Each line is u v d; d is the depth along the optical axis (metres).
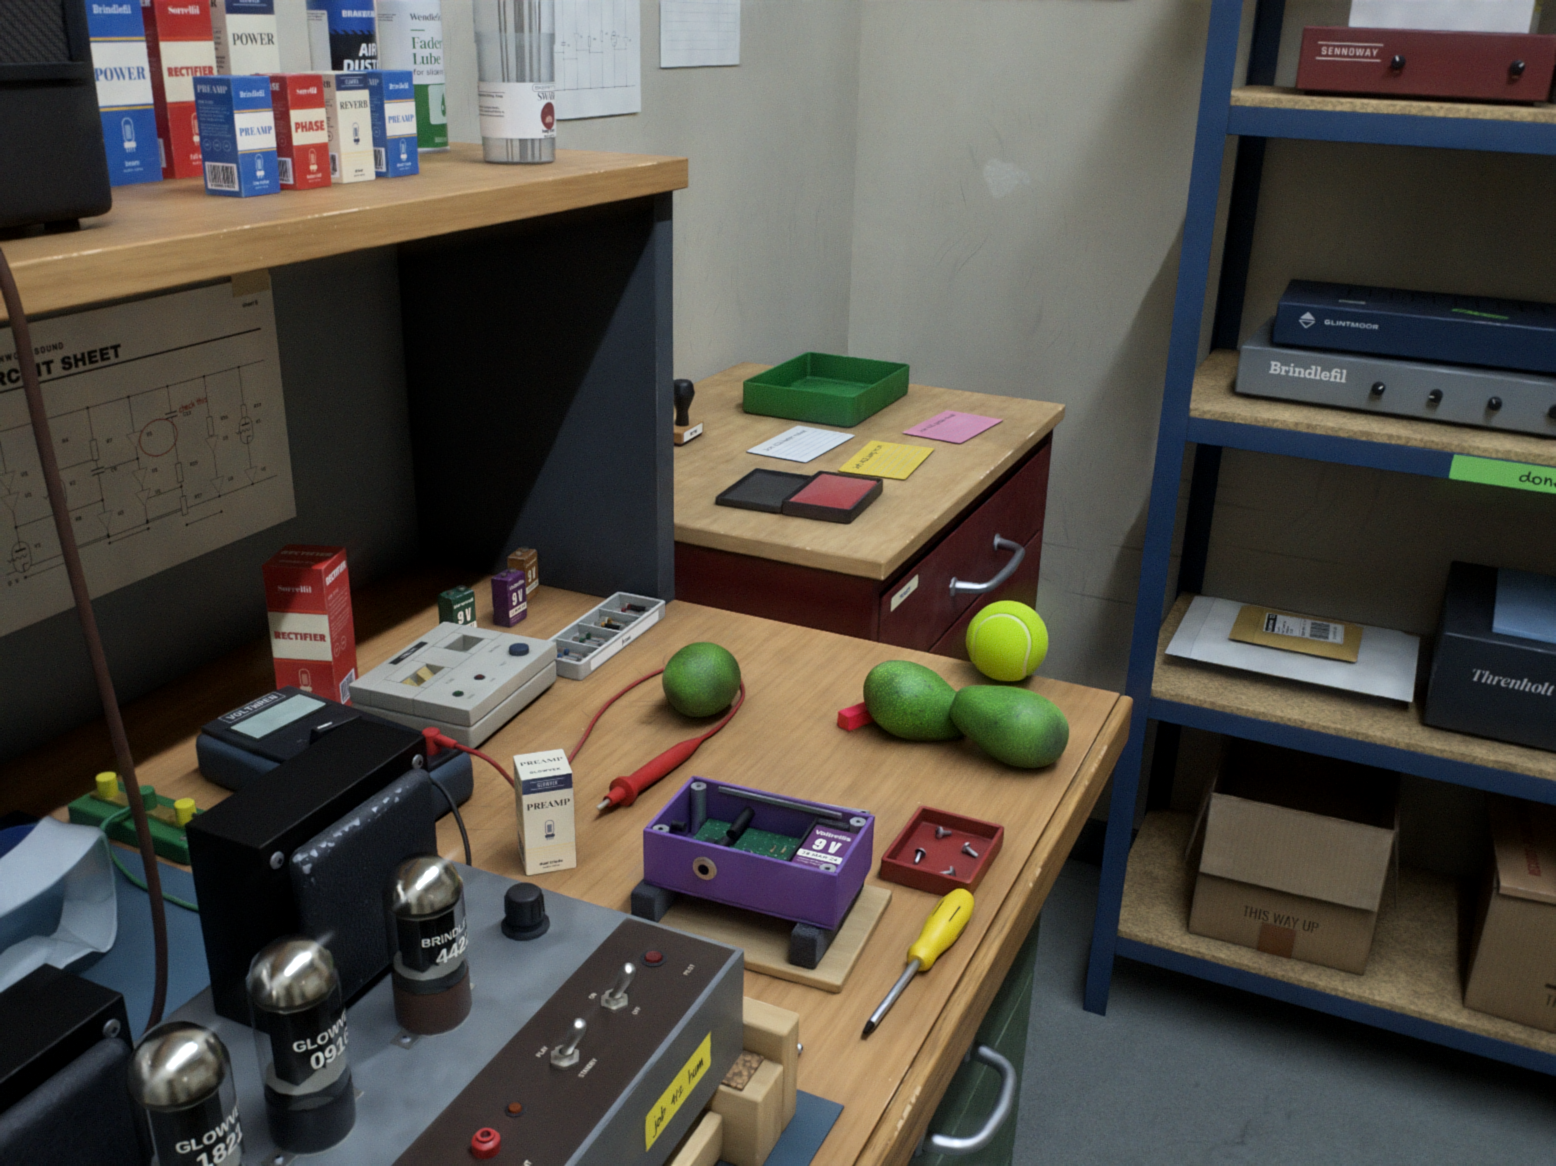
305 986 0.496
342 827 0.575
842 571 1.300
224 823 0.559
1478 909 2.050
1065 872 2.510
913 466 1.545
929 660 1.202
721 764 1.026
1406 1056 2.071
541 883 0.880
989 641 1.134
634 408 1.227
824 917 0.789
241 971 0.575
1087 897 2.439
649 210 1.156
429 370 1.311
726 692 1.069
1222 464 2.206
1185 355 1.763
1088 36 2.079
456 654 1.097
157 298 1.046
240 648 1.191
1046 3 2.089
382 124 0.957
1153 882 2.204
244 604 1.189
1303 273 2.061
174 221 0.754
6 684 0.991
